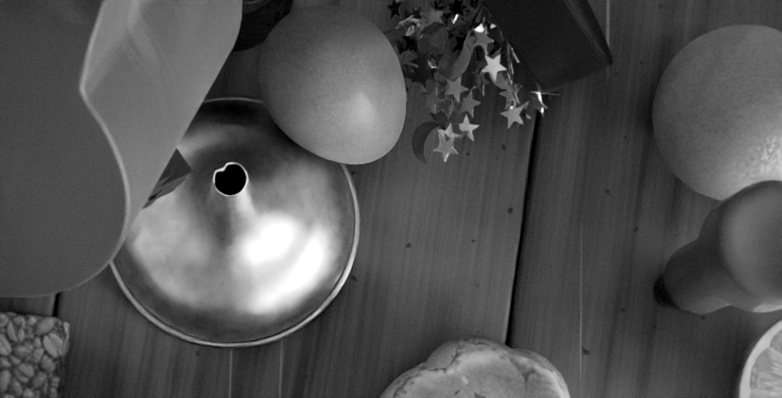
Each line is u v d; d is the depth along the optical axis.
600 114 0.736
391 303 0.713
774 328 0.677
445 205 0.723
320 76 0.648
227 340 0.696
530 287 0.719
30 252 0.247
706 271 0.592
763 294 0.571
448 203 0.723
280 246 0.673
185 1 0.249
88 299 0.702
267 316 0.683
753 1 0.753
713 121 0.668
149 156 0.239
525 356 0.688
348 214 0.701
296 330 0.704
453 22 0.698
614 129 0.736
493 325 0.714
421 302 0.714
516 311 0.717
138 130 0.234
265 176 0.669
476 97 0.734
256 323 0.685
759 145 0.664
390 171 0.724
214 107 0.698
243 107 0.698
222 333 0.688
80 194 0.235
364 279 0.714
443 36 0.738
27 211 0.241
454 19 0.697
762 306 0.581
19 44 0.219
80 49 0.217
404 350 0.709
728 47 0.676
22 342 0.682
